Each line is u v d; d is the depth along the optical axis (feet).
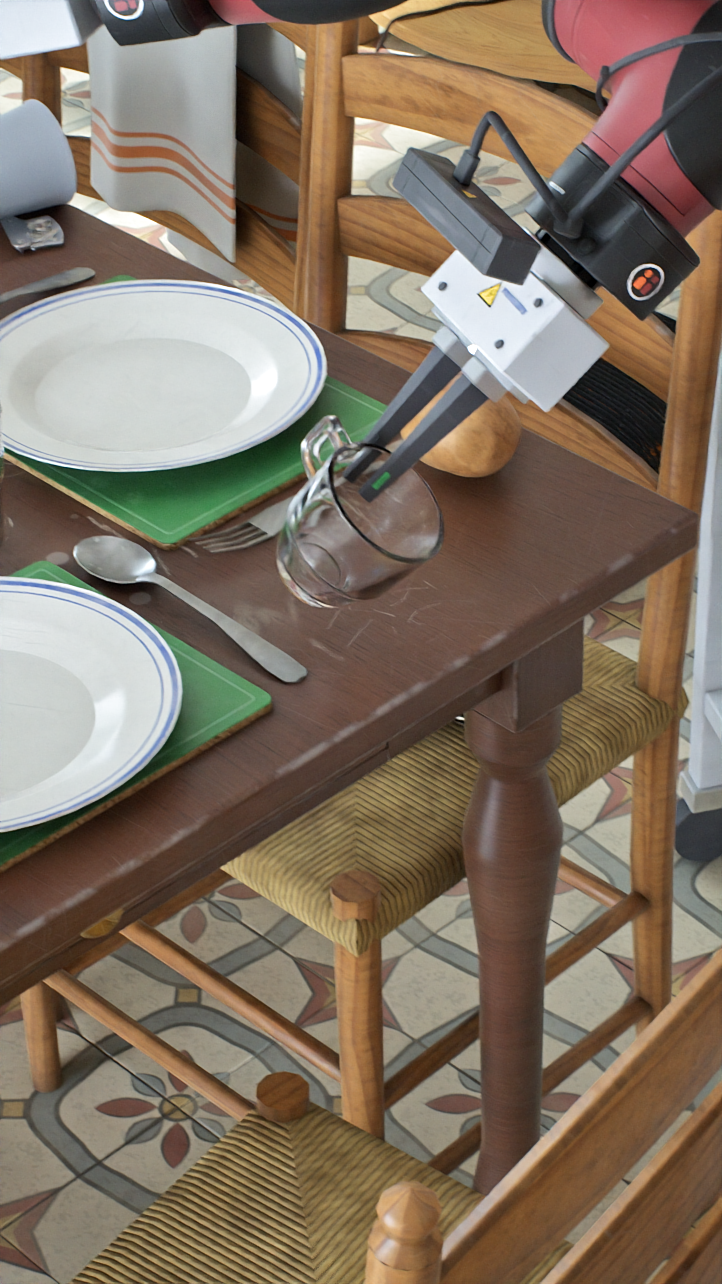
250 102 8.301
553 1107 8.496
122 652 5.914
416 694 5.931
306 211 8.185
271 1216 6.233
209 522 6.380
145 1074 8.642
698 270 7.013
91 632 5.974
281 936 9.107
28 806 5.532
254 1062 8.671
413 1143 8.396
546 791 6.860
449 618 6.111
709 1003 4.728
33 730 5.789
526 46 13.128
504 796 6.819
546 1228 4.524
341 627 6.095
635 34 5.813
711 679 8.909
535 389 5.784
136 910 5.984
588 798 9.600
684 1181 5.008
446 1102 8.522
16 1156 8.394
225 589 6.213
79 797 5.537
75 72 13.983
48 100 8.973
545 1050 8.681
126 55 8.500
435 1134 8.422
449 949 9.040
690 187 5.730
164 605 6.173
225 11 5.470
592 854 9.378
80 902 5.452
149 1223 6.225
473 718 6.706
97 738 5.741
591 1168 4.570
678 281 5.761
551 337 5.733
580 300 5.809
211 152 8.406
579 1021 8.775
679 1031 4.660
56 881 5.481
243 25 8.347
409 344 7.894
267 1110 6.437
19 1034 8.789
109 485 6.504
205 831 5.627
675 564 7.421
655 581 7.469
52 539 6.378
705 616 8.783
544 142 7.318
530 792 6.821
